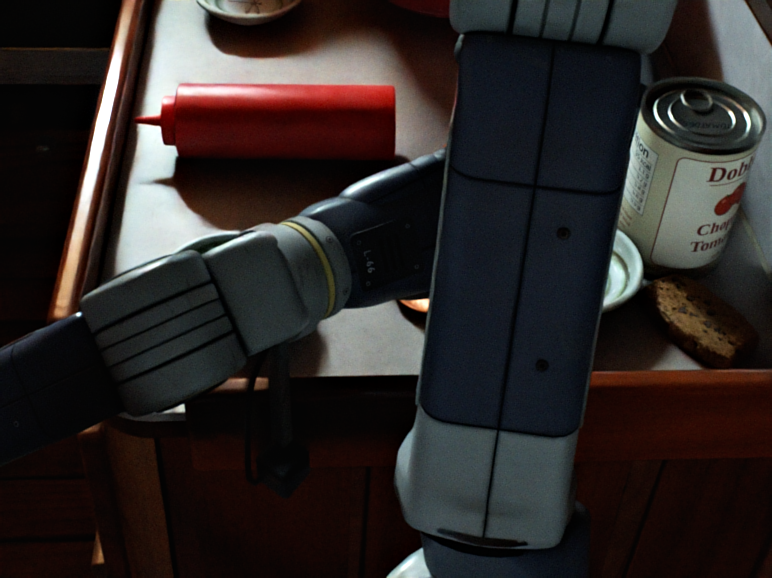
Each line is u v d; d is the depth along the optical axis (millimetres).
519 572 388
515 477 370
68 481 1671
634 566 792
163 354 524
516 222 343
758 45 770
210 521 721
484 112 334
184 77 894
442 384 363
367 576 778
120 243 742
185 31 946
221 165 811
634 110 334
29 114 2174
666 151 683
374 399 612
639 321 711
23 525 1610
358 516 727
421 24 974
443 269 354
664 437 652
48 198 1977
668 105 707
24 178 1943
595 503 736
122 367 530
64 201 1984
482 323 355
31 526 1610
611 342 696
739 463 717
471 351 358
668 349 694
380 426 627
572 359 356
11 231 2049
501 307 353
